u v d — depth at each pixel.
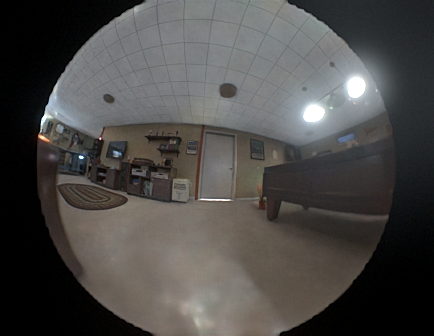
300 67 0.517
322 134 1.775
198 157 2.365
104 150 1.870
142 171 1.666
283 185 0.856
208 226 0.941
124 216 0.689
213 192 2.395
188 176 2.275
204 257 0.455
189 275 0.285
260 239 0.657
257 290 0.174
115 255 0.203
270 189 1.068
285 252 0.411
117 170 1.570
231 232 0.825
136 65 0.582
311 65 0.385
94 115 1.139
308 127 1.757
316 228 0.556
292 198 0.705
